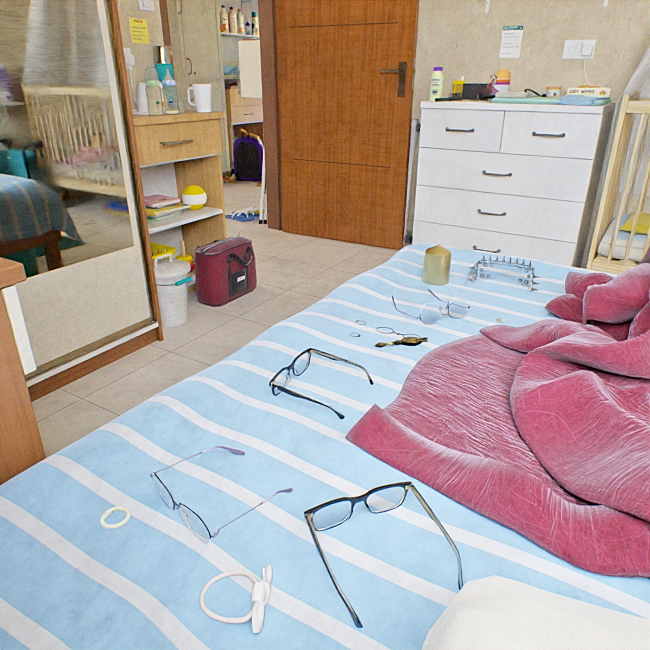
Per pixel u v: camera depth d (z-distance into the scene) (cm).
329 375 96.9
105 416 171.9
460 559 57.3
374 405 80.3
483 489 65.8
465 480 68.4
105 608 53.3
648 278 100.6
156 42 254.3
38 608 52.3
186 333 227.5
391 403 87.5
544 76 281.0
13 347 74.2
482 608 38.8
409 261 153.3
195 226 284.6
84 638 49.4
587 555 58.5
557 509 61.4
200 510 66.5
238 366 98.6
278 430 81.7
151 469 73.2
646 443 68.8
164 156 229.5
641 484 60.9
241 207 446.4
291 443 78.8
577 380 82.0
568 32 268.7
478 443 78.4
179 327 232.9
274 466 74.2
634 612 54.2
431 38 303.4
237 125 618.4
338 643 51.0
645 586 57.0
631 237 227.5
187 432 80.2
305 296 266.5
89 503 67.1
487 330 111.6
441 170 278.5
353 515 66.0
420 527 64.3
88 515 65.5
